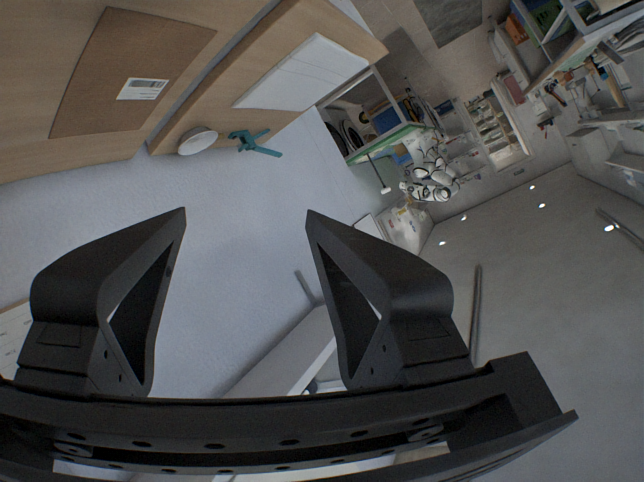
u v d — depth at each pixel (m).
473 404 0.067
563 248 3.061
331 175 1.371
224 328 0.672
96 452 0.059
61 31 0.243
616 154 2.682
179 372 0.548
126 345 0.091
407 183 3.133
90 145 0.484
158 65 0.403
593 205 3.517
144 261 0.090
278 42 0.522
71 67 0.301
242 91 0.634
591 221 3.171
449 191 2.730
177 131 0.642
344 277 0.125
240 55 0.505
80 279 0.063
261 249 0.865
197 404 0.059
